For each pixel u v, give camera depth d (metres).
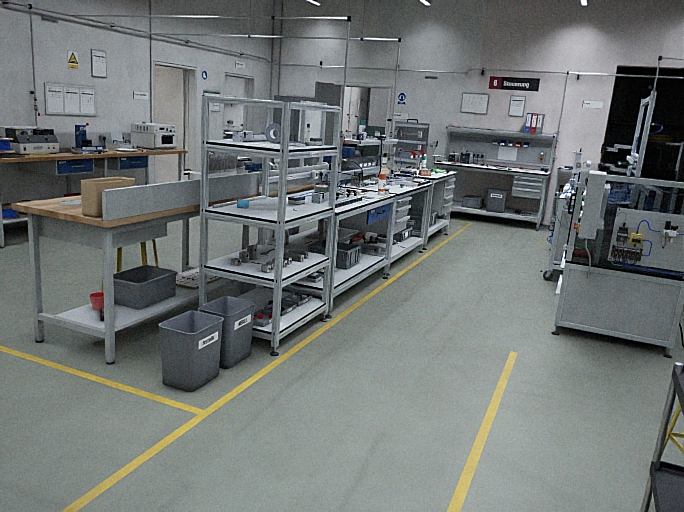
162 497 2.352
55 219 3.514
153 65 8.237
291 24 10.780
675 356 4.302
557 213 5.975
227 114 14.834
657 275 4.188
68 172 6.356
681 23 8.378
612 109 12.920
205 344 3.239
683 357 4.294
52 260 5.503
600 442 3.028
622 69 14.167
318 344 4.013
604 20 8.755
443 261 6.648
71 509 2.244
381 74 10.286
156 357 3.617
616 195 6.357
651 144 13.073
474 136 9.824
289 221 3.645
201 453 2.667
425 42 9.873
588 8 8.808
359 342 4.104
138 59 7.956
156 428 2.840
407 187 6.206
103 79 7.460
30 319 4.059
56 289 4.711
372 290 5.342
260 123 11.086
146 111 8.259
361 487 2.513
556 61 9.126
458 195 10.162
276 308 3.694
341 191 4.865
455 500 2.474
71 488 2.364
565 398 3.493
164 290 3.991
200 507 2.311
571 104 9.161
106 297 3.374
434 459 2.761
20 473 2.431
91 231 3.414
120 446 2.672
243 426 2.917
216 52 9.499
